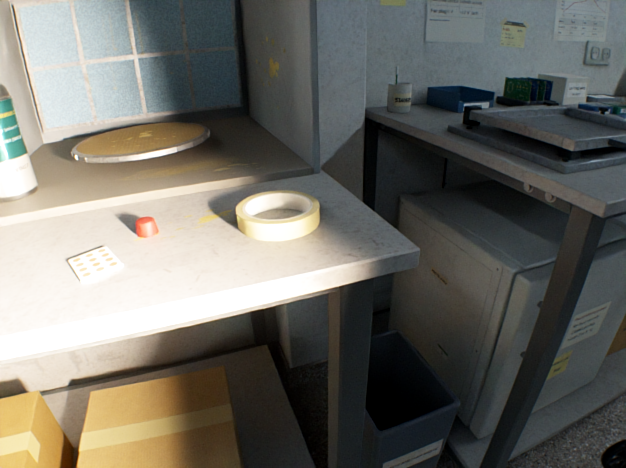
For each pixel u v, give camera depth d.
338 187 0.512
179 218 0.442
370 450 0.746
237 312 0.367
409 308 1.171
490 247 0.829
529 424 0.982
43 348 0.278
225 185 0.522
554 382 0.949
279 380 1.176
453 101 0.969
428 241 1.011
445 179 1.351
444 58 1.059
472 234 0.886
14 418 0.766
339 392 0.470
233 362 1.247
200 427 0.810
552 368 0.901
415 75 1.053
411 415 0.944
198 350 1.313
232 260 0.356
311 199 0.429
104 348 1.185
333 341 0.451
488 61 1.111
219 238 0.395
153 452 0.753
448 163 1.324
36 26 0.675
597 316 0.874
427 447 0.789
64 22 0.690
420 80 1.065
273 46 0.629
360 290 0.403
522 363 0.675
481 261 0.828
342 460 0.543
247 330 1.346
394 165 1.253
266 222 0.381
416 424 0.722
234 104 0.877
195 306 0.309
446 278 0.962
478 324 0.870
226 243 0.385
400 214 1.125
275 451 0.962
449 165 1.330
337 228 0.407
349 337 0.428
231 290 0.315
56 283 0.328
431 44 1.028
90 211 0.471
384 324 1.389
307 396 1.284
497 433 0.768
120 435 0.787
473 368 0.914
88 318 0.285
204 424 0.817
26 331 0.270
